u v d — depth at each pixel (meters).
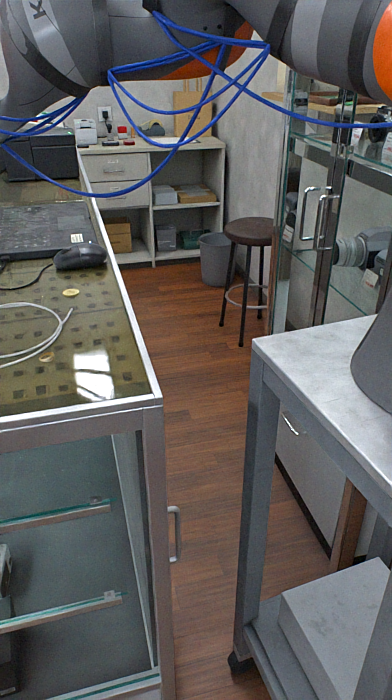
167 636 0.843
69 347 0.693
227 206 3.306
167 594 0.786
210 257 2.994
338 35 0.521
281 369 0.691
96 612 1.019
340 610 0.998
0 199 1.343
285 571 1.430
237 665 1.177
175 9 0.635
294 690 0.971
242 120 2.847
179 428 1.957
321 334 0.772
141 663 0.936
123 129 3.157
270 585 1.394
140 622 1.001
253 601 1.054
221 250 2.956
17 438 0.570
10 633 0.884
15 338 0.715
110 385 0.616
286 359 0.711
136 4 0.672
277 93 1.951
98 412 0.580
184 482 1.717
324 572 1.428
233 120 2.987
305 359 0.711
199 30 0.651
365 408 0.616
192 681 1.188
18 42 0.638
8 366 0.653
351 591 1.032
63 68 0.658
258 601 1.061
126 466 0.957
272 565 1.446
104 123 3.253
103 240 1.068
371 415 0.604
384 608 0.565
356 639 0.951
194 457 1.820
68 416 0.573
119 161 2.964
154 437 0.620
